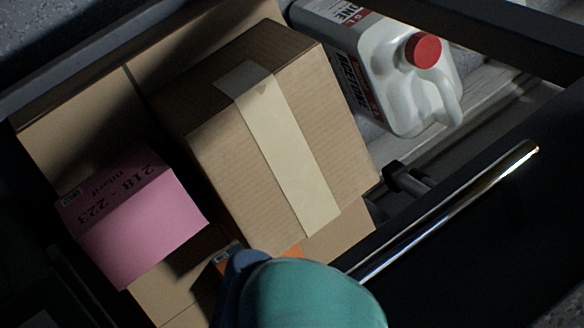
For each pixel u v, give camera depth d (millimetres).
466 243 404
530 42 542
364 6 738
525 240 391
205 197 942
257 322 54
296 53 794
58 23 1032
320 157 852
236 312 55
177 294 977
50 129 812
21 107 849
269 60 804
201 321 1012
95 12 1053
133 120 856
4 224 823
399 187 1176
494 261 388
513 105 1349
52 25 1029
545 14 558
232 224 870
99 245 791
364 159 884
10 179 876
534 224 397
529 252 384
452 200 368
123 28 875
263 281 57
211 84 814
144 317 975
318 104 823
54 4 1020
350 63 1094
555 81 543
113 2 1060
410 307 385
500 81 1386
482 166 446
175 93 831
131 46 866
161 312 975
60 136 820
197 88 819
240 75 802
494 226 406
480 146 1296
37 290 700
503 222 406
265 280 57
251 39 857
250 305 55
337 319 56
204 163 782
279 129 810
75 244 950
